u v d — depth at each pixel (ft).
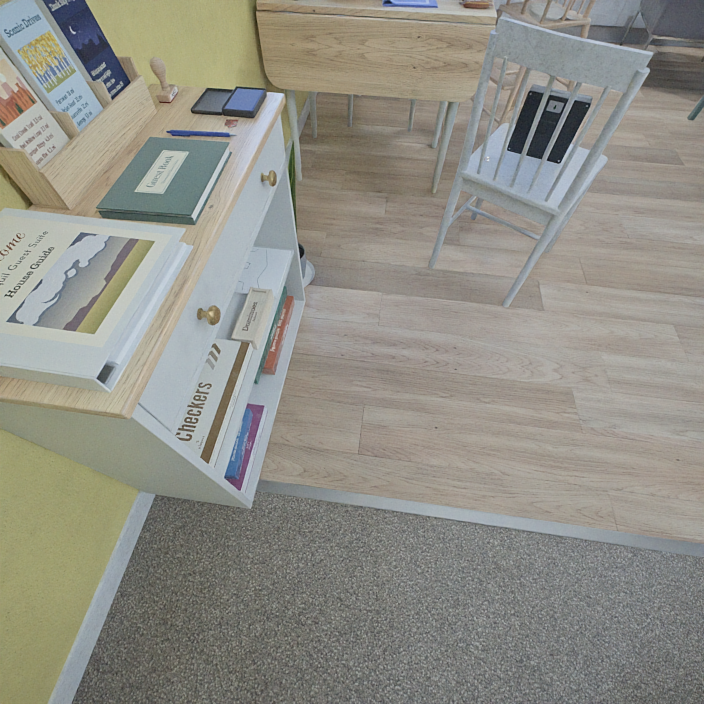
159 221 1.954
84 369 1.334
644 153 7.273
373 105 8.235
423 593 3.257
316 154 7.114
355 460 3.893
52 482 2.450
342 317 4.939
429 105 8.267
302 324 4.867
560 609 3.205
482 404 4.264
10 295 1.520
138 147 2.365
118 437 1.824
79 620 2.865
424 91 4.966
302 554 3.412
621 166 7.008
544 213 4.019
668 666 3.004
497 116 8.024
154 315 1.617
